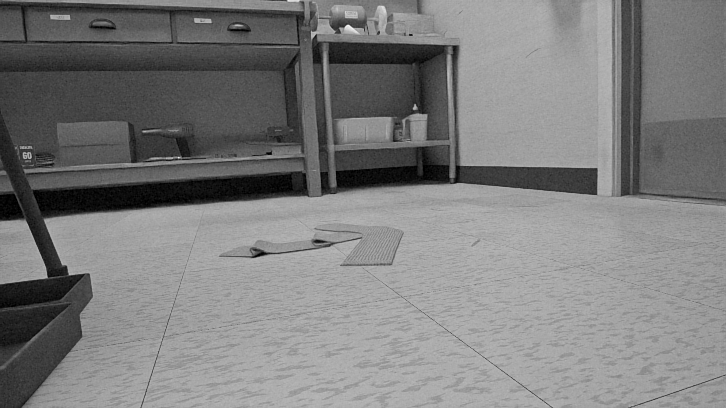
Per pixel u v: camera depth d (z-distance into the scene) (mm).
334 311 546
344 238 995
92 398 367
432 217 1257
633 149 1448
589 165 1578
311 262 805
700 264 647
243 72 2464
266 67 2360
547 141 1772
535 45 1787
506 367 382
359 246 900
